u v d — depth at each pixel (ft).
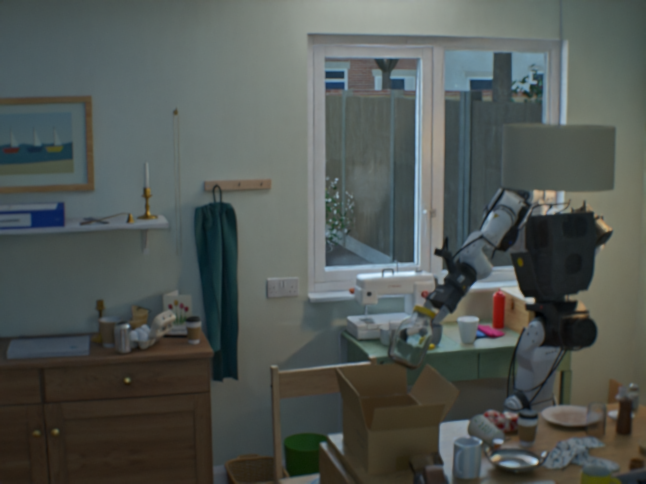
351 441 9.557
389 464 9.019
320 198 14.474
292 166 14.019
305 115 13.941
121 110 13.269
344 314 14.601
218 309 13.741
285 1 13.589
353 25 13.896
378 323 13.914
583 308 11.281
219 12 13.382
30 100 12.859
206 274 13.797
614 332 15.880
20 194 13.106
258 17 13.532
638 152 15.436
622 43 15.042
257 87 13.697
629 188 15.501
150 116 13.385
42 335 13.417
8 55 12.754
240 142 13.768
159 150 13.496
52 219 12.440
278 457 11.270
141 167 13.472
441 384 9.453
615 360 15.979
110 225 12.624
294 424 14.694
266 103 13.769
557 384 15.760
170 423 12.742
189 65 13.403
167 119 13.452
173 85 13.394
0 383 12.061
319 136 14.312
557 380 15.747
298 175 14.064
